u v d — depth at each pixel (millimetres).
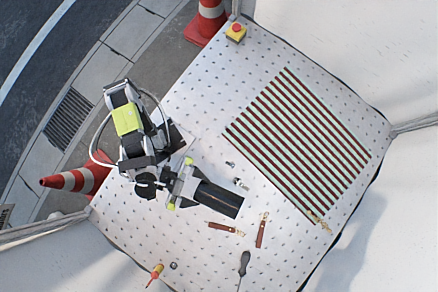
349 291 641
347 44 773
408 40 569
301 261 916
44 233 661
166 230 935
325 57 933
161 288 859
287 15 855
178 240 930
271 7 867
